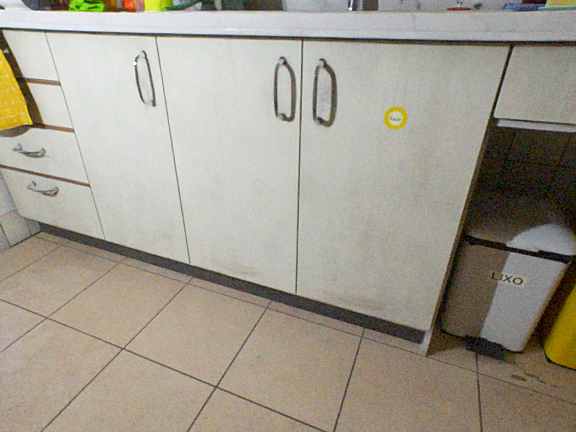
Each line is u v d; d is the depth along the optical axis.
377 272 0.992
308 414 0.934
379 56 0.745
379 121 0.805
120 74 1.025
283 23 0.751
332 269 1.048
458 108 0.732
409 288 0.975
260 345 1.127
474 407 0.952
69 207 1.417
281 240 1.073
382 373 1.039
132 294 1.328
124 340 1.144
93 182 1.290
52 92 1.163
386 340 1.143
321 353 1.100
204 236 1.193
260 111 0.908
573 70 0.638
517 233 0.929
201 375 1.034
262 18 0.763
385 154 0.834
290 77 0.838
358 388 0.998
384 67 0.751
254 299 1.306
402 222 0.895
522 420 0.925
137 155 1.144
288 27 0.751
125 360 1.079
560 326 1.019
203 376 1.031
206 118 0.980
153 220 1.256
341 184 0.913
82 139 1.210
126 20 0.892
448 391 0.991
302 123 0.879
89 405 0.958
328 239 1.005
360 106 0.807
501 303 1.030
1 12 1.039
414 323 1.021
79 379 1.025
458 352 1.103
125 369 1.052
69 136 1.228
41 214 1.518
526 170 1.253
